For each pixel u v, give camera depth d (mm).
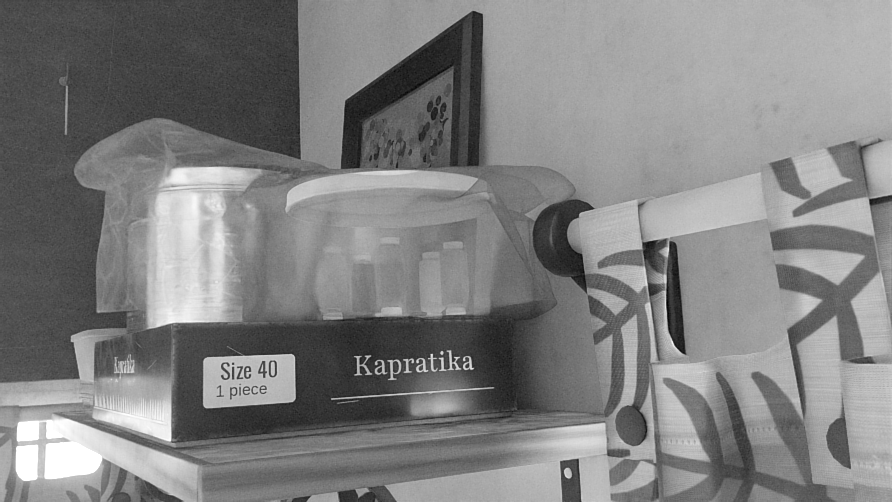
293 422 528
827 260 368
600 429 540
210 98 1155
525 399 717
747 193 404
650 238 471
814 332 376
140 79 1105
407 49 935
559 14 696
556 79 696
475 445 484
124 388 630
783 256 387
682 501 382
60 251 1020
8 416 993
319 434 544
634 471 481
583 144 662
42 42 1044
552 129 698
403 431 540
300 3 1243
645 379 469
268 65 1211
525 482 712
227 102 1168
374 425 562
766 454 399
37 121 1027
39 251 1007
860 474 300
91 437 705
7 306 980
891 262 361
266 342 526
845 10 470
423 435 507
